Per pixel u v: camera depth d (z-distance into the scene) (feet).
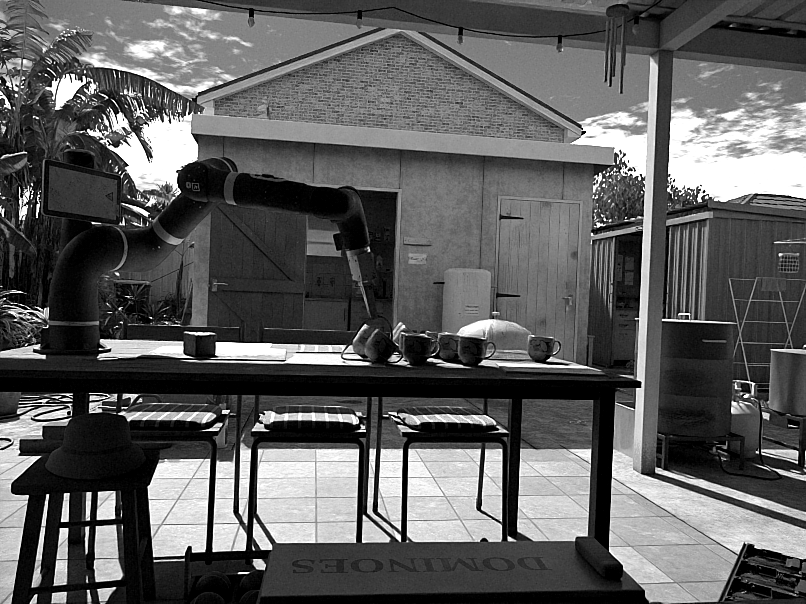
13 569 6.572
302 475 10.353
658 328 11.245
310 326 25.797
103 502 8.712
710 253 22.559
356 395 5.304
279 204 5.354
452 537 7.919
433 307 21.222
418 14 10.473
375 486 8.675
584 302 22.042
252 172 20.241
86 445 5.196
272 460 11.203
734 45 11.360
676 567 7.270
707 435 11.608
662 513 9.152
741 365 22.894
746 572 6.158
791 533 8.530
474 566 1.099
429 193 21.135
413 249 21.084
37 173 29.977
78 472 5.076
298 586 0.998
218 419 7.639
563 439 13.847
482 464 8.891
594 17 10.945
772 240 22.973
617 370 28.889
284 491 9.488
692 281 23.423
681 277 24.134
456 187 21.273
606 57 9.004
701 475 11.310
